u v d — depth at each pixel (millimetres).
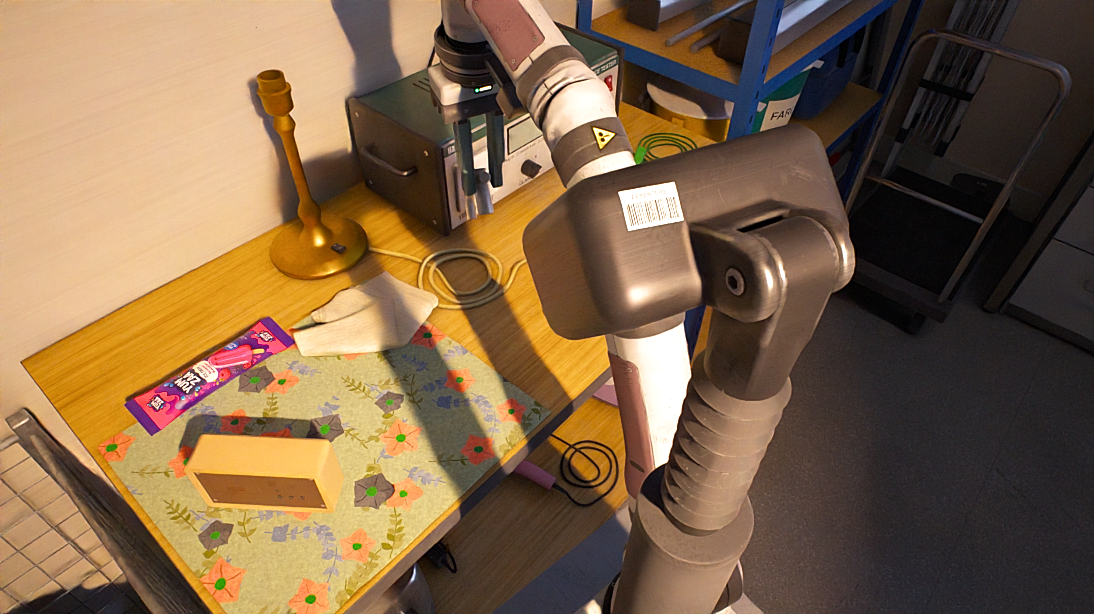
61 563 1105
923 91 2457
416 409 834
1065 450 1893
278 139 1032
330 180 1147
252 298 967
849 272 194
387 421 820
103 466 771
